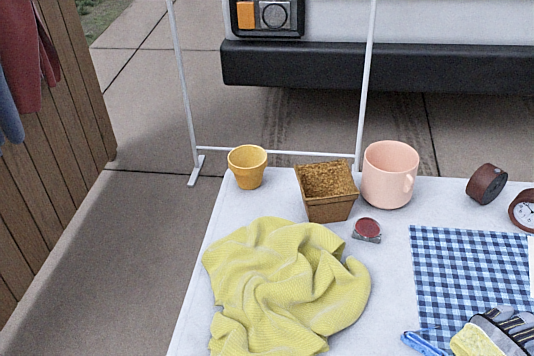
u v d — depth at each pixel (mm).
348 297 1130
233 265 1192
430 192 1429
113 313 2031
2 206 1884
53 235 2248
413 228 1320
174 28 2191
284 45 2438
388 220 1350
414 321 1101
